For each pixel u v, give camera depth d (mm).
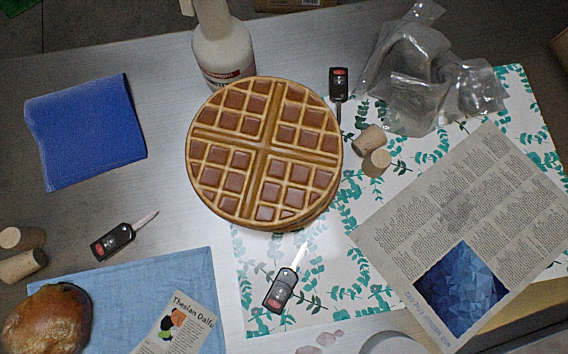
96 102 510
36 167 510
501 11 567
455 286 455
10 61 556
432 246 469
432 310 449
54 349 400
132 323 452
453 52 549
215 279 466
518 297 454
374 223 479
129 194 498
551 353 433
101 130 513
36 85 544
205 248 476
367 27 563
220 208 341
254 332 446
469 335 443
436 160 501
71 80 546
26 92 542
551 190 487
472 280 457
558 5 569
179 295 460
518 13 566
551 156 500
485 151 503
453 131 512
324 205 411
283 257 469
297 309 452
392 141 510
